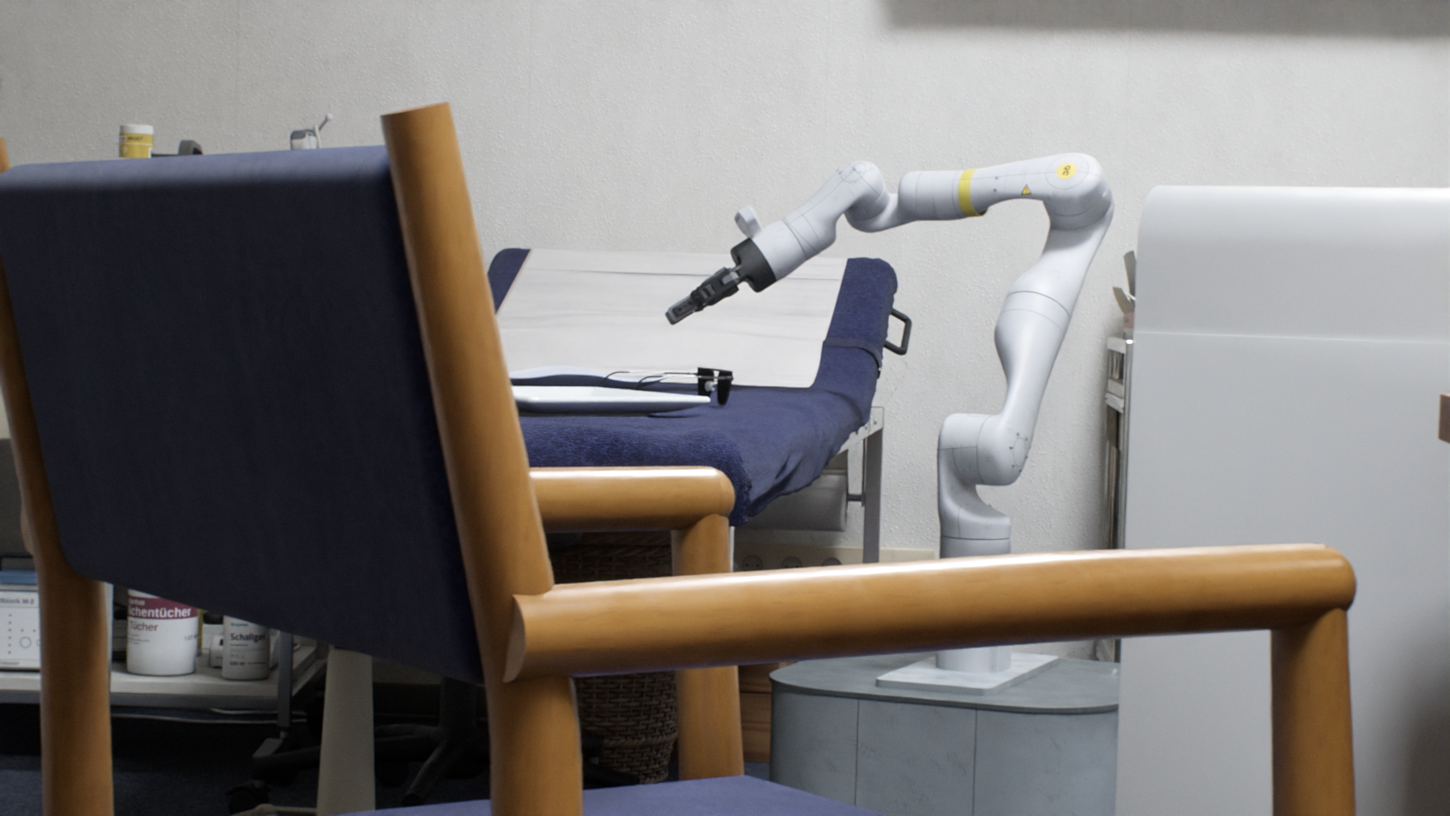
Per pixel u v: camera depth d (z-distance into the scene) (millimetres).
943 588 1197
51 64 4908
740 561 4846
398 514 1145
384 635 1183
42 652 1524
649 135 4836
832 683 3429
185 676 4290
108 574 1447
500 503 1085
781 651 1154
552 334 4315
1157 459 1936
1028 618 1221
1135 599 1256
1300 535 1890
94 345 1384
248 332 1227
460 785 4269
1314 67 4749
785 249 3801
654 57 4830
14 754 4426
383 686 4902
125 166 1322
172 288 1286
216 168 1227
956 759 3316
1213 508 1918
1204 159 4769
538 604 1090
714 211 4834
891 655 3711
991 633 1214
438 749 3895
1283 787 1350
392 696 4901
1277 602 1311
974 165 4798
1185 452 1927
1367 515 1869
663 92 4831
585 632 1096
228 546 1302
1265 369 1899
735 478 2668
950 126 4798
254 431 1246
